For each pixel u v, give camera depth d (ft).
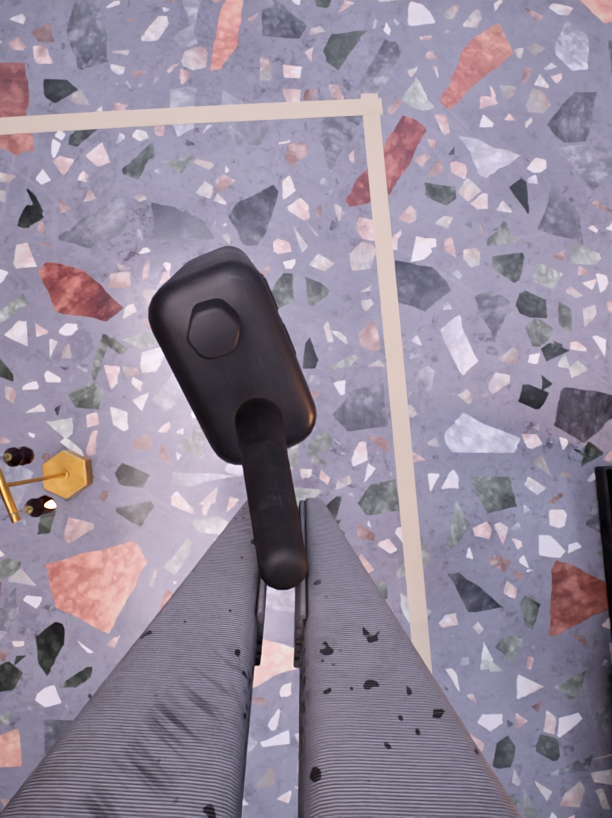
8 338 1.475
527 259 1.583
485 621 1.516
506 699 1.508
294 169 1.552
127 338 1.495
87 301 1.494
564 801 1.503
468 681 1.504
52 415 1.471
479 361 1.557
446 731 0.219
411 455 1.528
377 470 1.520
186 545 1.475
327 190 1.555
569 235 1.596
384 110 1.580
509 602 1.524
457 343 1.555
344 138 1.567
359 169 1.565
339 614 0.273
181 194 1.527
